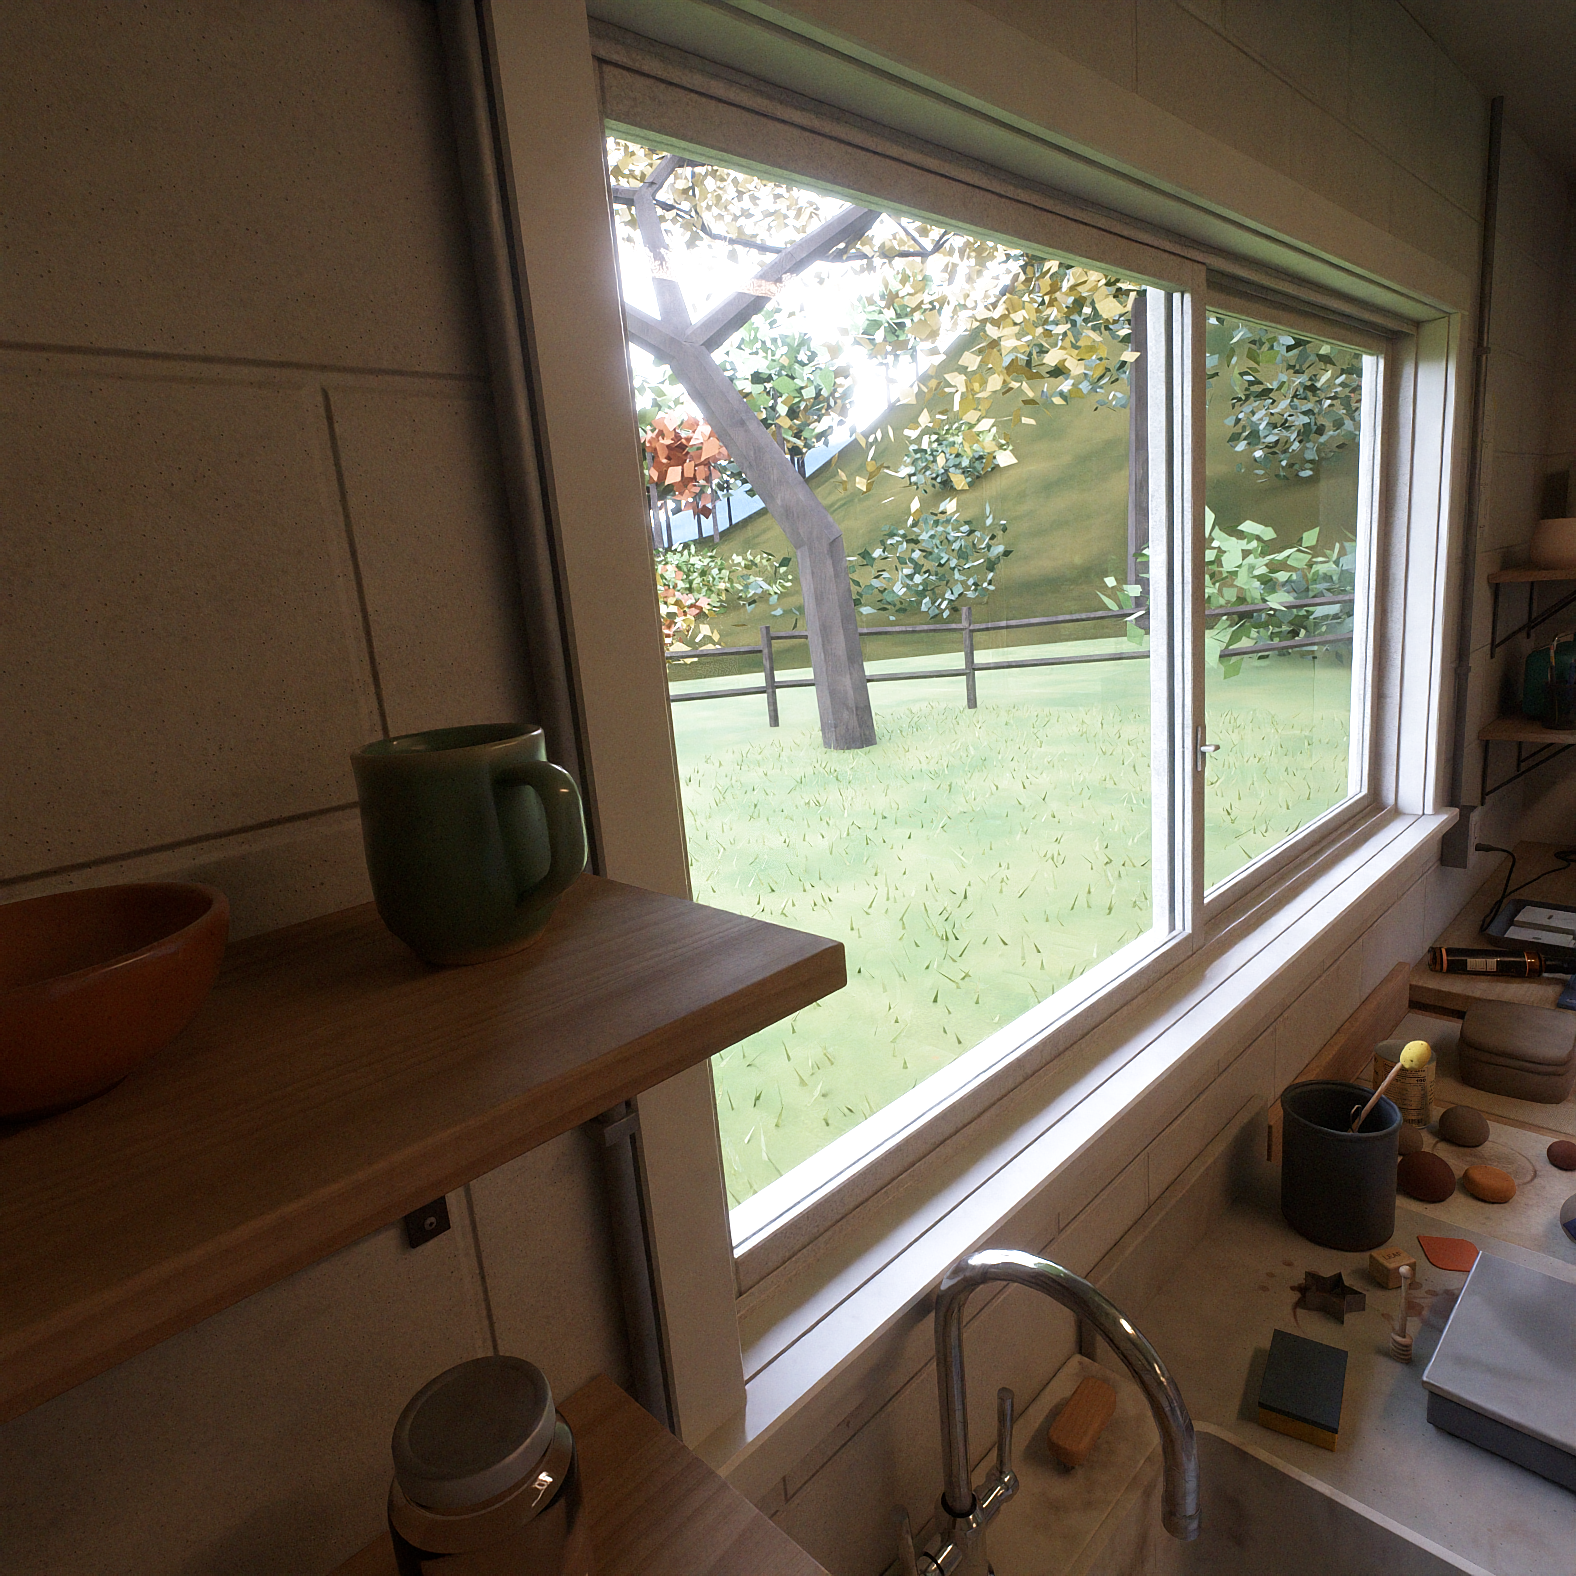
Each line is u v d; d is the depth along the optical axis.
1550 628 2.531
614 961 0.384
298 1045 0.335
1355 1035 1.670
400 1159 0.264
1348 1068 1.660
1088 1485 0.927
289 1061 0.324
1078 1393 0.988
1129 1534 0.904
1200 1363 1.082
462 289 0.501
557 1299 0.600
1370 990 1.789
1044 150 0.846
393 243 0.475
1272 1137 1.423
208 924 0.309
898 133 0.779
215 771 0.442
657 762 0.592
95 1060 0.283
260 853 0.459
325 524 0.465
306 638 0.464
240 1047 0.338
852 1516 0.832
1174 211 1.036
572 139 0.516
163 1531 0.457
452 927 0.378
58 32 0.381
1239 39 1.076
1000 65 0.760
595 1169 0.610
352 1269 0.508
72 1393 0.426
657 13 0.589
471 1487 0.405
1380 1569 0.873
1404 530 1.840
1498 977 1.905
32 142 0.378
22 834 0.396
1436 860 2.045
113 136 0.395
